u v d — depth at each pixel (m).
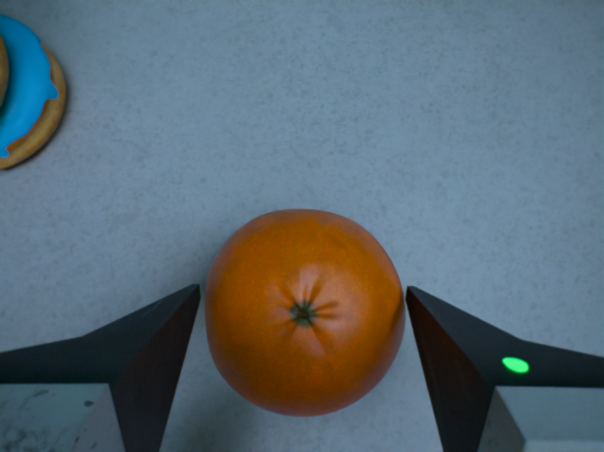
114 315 0.222
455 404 0.092
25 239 0.232
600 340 0.215
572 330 0.216
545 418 0.068
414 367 0.214
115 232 0.231
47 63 0.224
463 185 0.232
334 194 0.233
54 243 0.231
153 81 0.249
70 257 0.229
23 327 0.222
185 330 0.120
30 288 0.226
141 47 0.253
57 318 0.223
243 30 0.254
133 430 0.084
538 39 0.249
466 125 0.239
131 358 0.083
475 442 0.082
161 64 0.251
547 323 0.217
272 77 0.248
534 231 0.226
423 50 0.249
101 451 0.071
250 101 0.245
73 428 0.065
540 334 0.216
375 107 0.243
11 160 0.225
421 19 0.253
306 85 0.246
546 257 0.224
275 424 0.210
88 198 0.235
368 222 0.229
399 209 0.230
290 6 0.257
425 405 0.210
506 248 0.225
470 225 0.228
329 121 0.242
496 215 0.229
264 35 0.253
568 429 0.066
